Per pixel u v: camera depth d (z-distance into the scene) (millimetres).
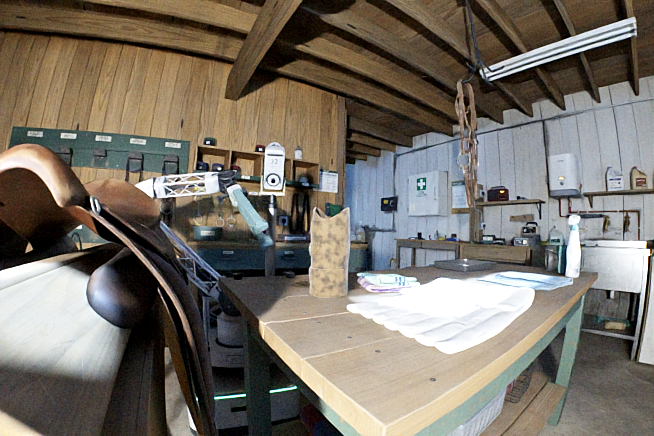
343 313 513
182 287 282
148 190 1087
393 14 1668
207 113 2215
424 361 303
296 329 413
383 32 1834
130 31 1521
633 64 1296
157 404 275
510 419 816
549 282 747
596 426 854
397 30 1846
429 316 459
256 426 756
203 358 284
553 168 2278
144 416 190
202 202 2206
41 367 108
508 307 460
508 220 2956
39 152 184
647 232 1647
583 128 2152
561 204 2406
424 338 355
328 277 634
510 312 449
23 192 210
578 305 910
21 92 1314
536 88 2305
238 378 1095
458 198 3576
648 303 1300
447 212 3743
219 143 2289
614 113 1855
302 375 310
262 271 2504
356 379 264
